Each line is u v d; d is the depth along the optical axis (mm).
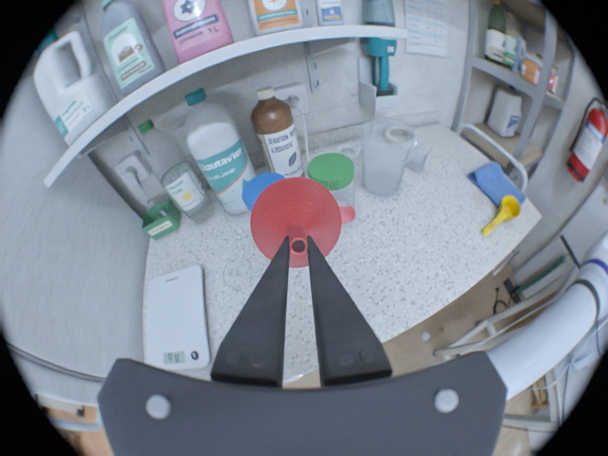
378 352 52
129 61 167
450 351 701
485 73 505
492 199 399
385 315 310
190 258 436
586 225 325
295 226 175
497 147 509
